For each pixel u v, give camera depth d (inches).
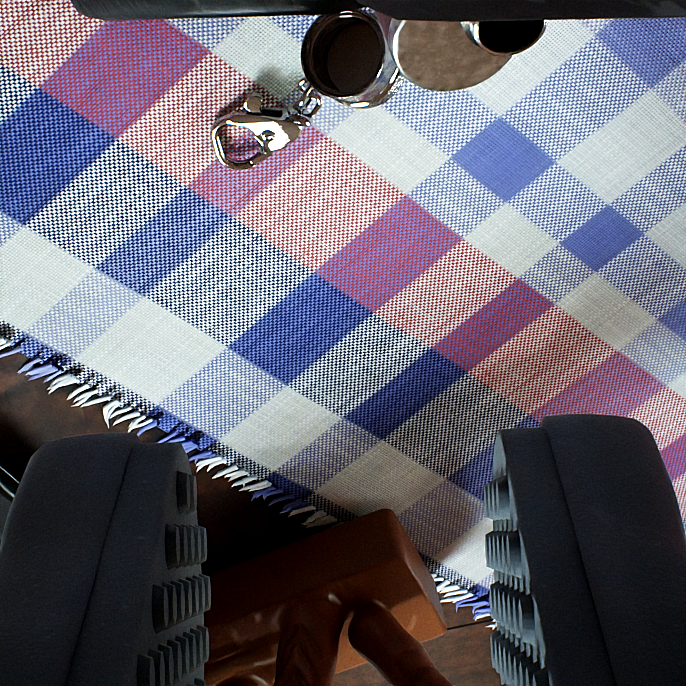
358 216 13.96
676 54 13.49
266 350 14.77
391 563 15.90
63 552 4.35
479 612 18.01
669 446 16.78
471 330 15.12
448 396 15.64
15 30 12.14
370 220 14.02
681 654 3.72
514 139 13.75
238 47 12.62
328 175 13.61
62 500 4.62
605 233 14.66
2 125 12.66
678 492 17.30
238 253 13.97
